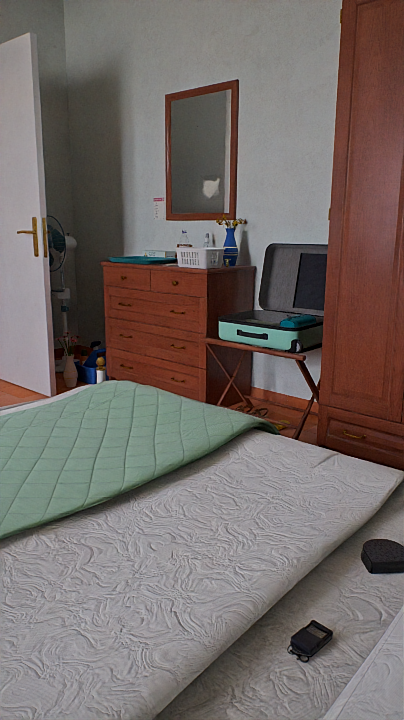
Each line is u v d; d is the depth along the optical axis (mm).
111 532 1056
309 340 2751
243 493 1215
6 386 3807
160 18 3571
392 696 611
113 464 1308
